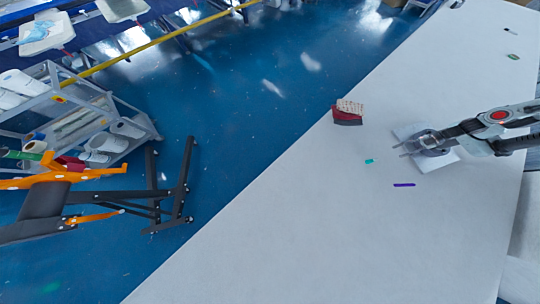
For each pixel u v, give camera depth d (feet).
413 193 1.851
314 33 8.167
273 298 1.396
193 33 8.189
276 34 8.086
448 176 1.951
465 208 1.766
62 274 3.319
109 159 4.096
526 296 1.827
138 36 8.136
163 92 6.069
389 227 1.679
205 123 5.351
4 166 4.552
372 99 2.574
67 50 4.318
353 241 1.618
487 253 1.549
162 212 3.328
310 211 1.762
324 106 5.728
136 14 3.729
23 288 3.175
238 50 7.384
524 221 1.737
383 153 2.106
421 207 1.774
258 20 8.838
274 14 9.211
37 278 3.268
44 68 2.586
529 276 1.595
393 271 1.489
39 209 1.615
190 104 5.761
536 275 1.517
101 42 7.917
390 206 1.786
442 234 1.639
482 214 1.734
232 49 7.428
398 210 1.763
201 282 1.445
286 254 1.565
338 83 6.319
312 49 7.444
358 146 2.154
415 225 1.684
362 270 1.498
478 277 1.454
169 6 5.365
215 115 5.514
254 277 1.471
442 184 1.902
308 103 5.788
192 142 4.599
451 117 2.415
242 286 1.436
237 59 7.043
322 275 1.480
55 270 3.350
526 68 3.087
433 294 1.398
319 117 5.488
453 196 1.831
